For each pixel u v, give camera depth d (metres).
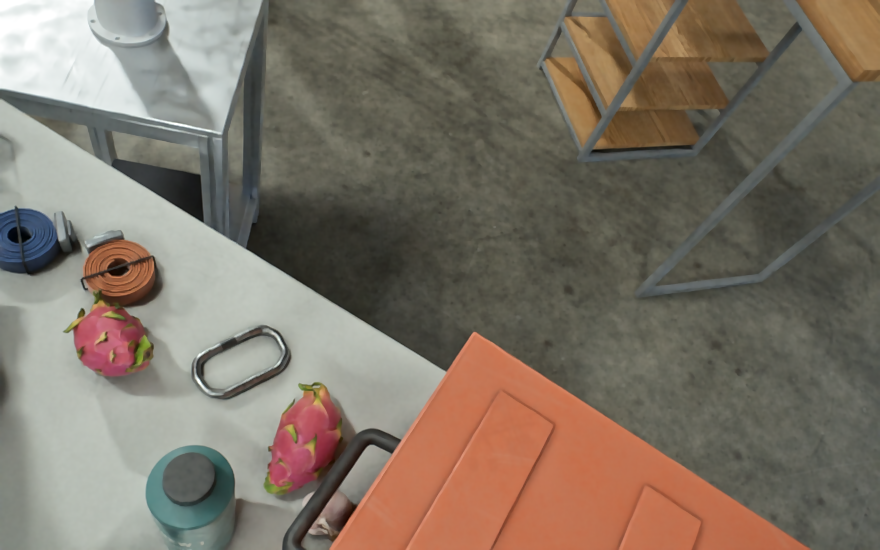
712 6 2.343
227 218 1.415
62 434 0.786
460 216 2.248
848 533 1.999
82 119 1.160
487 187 2.337
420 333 2.001
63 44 1.181
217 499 0.617
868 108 3.088
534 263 2.223
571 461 0.638
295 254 2.035
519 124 2.524
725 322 2.284
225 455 0.816
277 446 0.782
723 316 2.295
